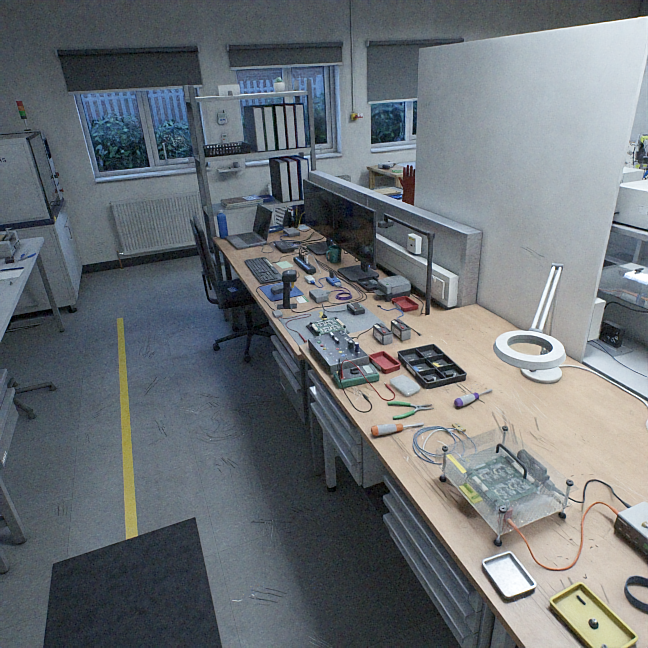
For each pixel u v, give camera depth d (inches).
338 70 220.13
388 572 77.77
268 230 138.66
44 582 79.22
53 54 179.81
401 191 184.07
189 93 132.78
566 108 65.13
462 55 81.66
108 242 212.33
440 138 91.96
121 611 74.03
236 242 140.61
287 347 88.99
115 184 204.42
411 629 69.60
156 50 189.35
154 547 84.07
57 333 161.59
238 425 113.21
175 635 70.38
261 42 203.88
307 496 92.83
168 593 76.29
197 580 78.05
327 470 91.02
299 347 80.41
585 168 64.35
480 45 77.35
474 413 62.36
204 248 124.29
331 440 78.57
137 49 186.93
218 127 210.62
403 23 222.47
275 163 152.79
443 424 60.71
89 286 199.35
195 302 179.11
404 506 53.46
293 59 210.42
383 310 96.71
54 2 174.14
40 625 72.82
